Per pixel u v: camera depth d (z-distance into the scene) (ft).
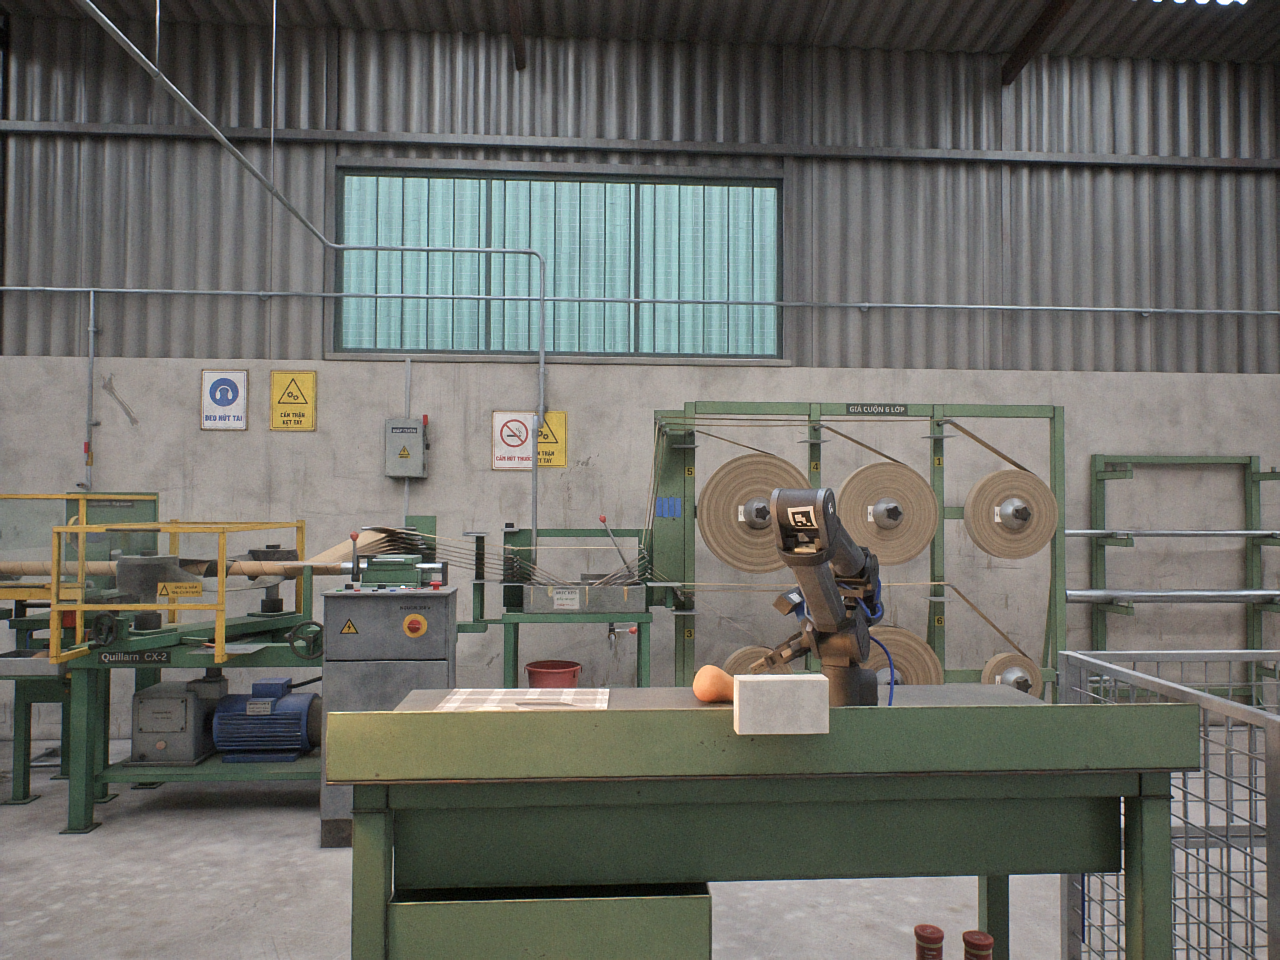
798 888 9.531
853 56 16.564
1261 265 17.065
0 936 8.403
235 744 11.843
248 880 9.672
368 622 10.672
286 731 11.916
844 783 4.169
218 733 11.860
